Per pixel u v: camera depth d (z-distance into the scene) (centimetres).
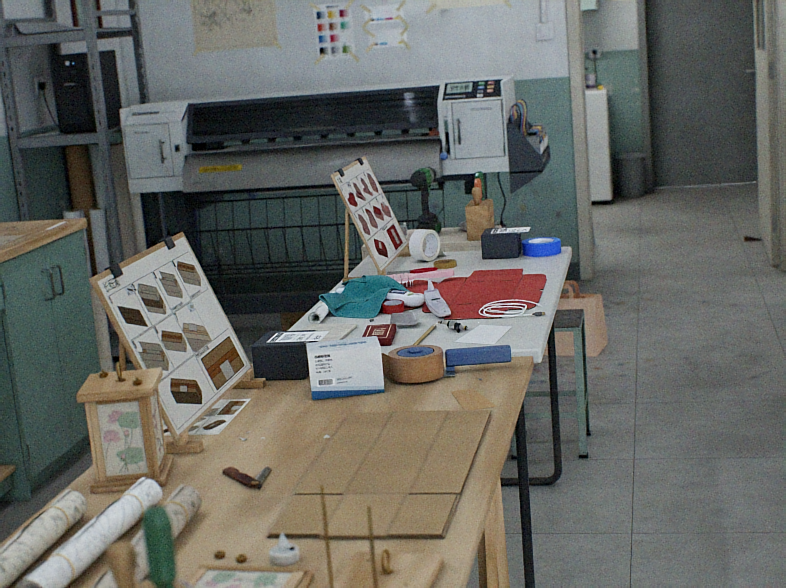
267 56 694.3
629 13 949.5
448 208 693.3
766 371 496.0
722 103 966.8
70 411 449.9
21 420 415.9
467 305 323.1
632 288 658.0
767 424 435.7
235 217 718.5
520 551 351.0
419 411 228.0
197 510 188.4
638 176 953.2
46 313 435.1
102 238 614.1
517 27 664.6
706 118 971.6
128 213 609.5
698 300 620.3
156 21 702.1
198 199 594.3
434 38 674.3
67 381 448.6
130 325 217.6
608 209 913.0
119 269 221.4
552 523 368.1
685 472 398.5
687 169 983.0
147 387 199.3
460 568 163.7
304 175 546.1
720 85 964.1
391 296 326.0
